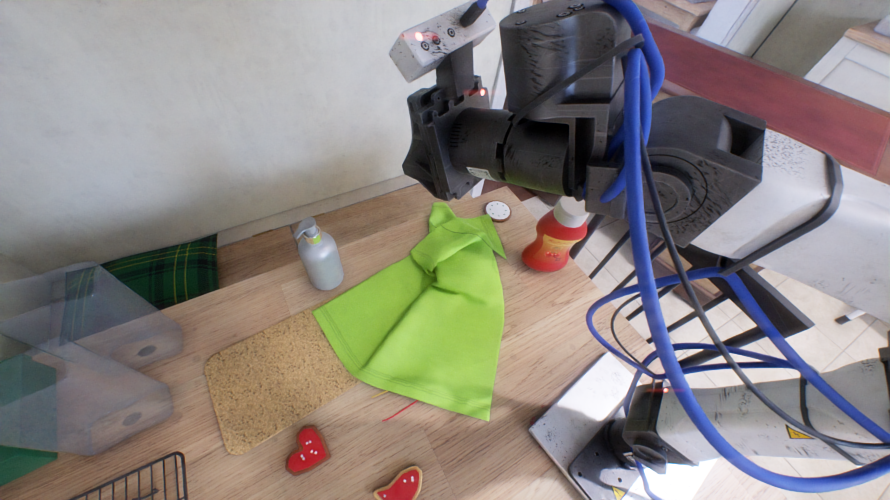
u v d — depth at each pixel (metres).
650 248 1.581
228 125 0.837
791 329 0.570
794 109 1.160
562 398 0.548
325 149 1.022
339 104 0.937
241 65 0.756
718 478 0.511
